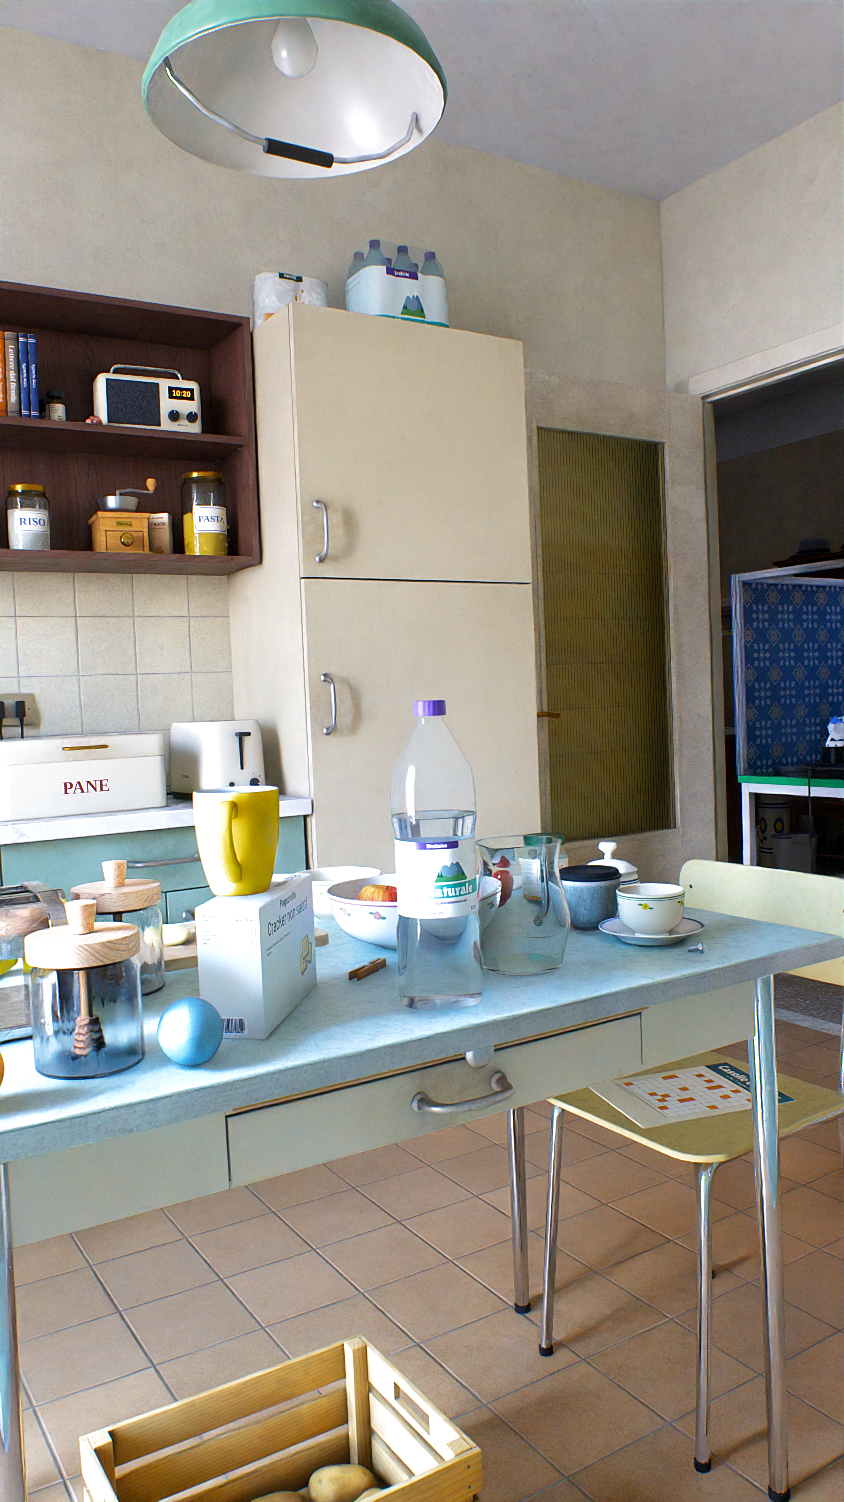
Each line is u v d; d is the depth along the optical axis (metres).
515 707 2.878
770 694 4.625
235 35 1.367
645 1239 2.151
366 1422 1.485
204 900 2.463
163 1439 1.355
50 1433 1.619
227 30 1.354
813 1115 1.596
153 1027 1.098
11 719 2.656
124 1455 1.328
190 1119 0.987
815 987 3.900
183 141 1.418
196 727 2.605
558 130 3.256
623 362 3.697
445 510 2.749
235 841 1.086
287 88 1.449
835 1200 2.272
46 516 2.507
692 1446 1.538
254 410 2.724
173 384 2.683
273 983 1.075
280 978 1.099
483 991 1.186
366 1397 1.485
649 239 3.752
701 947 1.307
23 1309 1.973
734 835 6.624
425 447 2.714
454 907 1.102
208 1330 1.890
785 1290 1.937
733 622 4.492
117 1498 1.324
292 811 2.536
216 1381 1.741
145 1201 0.966
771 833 6.445
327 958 1.369
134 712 2.825
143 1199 0.965
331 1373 1.482
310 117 1.476
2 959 1.061
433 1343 1.827
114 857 2.352
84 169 2.727
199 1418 1.381
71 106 2.705
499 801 2.856
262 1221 2.296
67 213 2.708
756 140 3.348
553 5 2.640
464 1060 1.146
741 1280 1.980
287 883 1.169
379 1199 2.380
